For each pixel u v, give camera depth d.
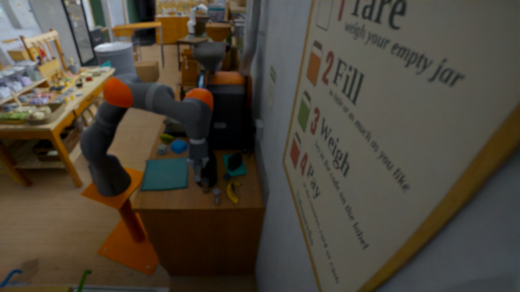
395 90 0.265
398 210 0.260
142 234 1.774
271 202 1.080
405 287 0.245
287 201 0.806
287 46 0.788
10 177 2.133
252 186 1.310
